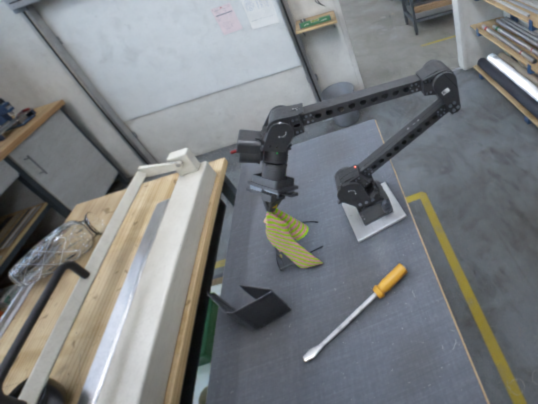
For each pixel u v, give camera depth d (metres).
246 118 2.593
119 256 0.824
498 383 1.078
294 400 0.565
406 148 2.301
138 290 0.654
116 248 0.850
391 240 0.861
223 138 2.610
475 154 2.140
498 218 1.702
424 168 2.110
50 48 1.772
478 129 2.346
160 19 1.995
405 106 2.741
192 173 0.993
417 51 3.591
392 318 0.685
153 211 0.965
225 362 0.636
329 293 0.754
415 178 2.049
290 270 0.821
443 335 0.639
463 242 1.618
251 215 1.003
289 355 0.639
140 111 2.241
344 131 1.313
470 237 1.636
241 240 0.923
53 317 0.676
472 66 3.096
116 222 0.751
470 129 2.361
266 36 2.308
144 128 2.328
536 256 1.482
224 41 2.219
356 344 0.646
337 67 2.642
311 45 2.474
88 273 0.615
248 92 2.488
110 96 2.109
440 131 2.397
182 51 2.147
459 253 1.570
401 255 0.819
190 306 0.684
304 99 2.687
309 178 1.113
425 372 0.584
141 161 2.451
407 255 0.816
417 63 3.353
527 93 2.368
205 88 2.337
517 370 1.103
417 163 2.159
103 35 1.909
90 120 2.147
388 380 0.580
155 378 0.520
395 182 1.040
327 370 0.607
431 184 1.986
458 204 1.827
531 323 1.236
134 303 0.627
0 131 1.588
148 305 0.621
